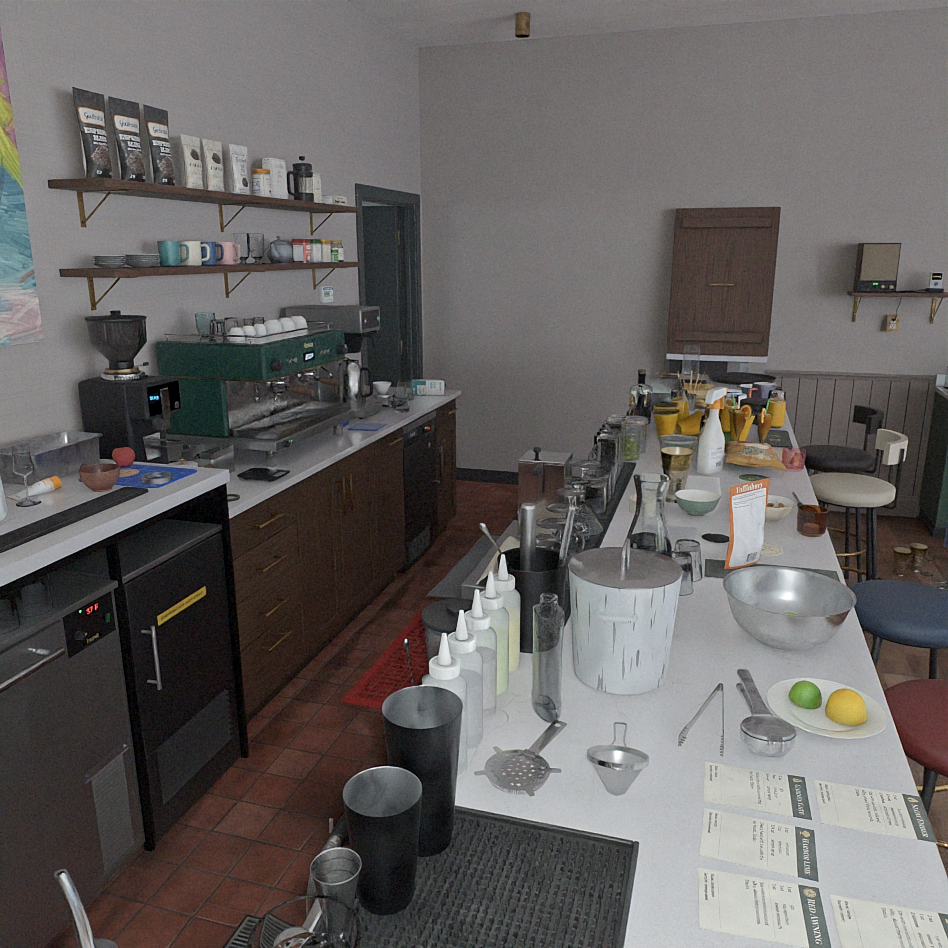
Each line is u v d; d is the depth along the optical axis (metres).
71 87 2.814
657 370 5.840
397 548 4.345
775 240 5.309
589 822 1.016
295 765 2.898
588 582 1.267
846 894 0.901
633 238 5.662
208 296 3.646
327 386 4.316
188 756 2.625
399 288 6.109
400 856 0.840
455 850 0.956
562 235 5.797
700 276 5.479
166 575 2.446
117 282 3.096
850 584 4.456
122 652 2.308
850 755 1.149
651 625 1.266
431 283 6.166
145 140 3.184
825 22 5.018
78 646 2.138
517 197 5.822
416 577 4.566
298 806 2.682
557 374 6.060
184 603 2.540
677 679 1.354
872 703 1.251
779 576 1.575
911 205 5.129
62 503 2.311
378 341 6.203
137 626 2.338
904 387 5.402
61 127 2.786
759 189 5.356
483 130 5.774
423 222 6.066
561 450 6.198
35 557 1.926
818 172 5.233
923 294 5.021
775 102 5.204
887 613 2.332
